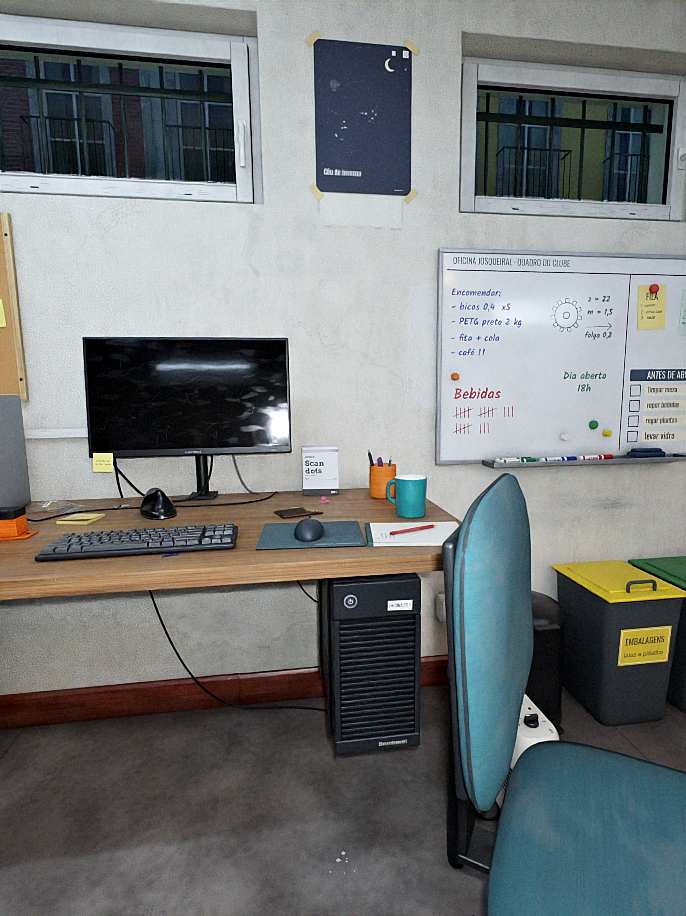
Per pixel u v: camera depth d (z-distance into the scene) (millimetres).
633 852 627
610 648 1428
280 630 1598
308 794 1237
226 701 1587
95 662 1524
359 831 1130
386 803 1207
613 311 1599
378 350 1522
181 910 962
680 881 589
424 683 1683
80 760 1365
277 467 1525
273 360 1306
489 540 509
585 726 1477
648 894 571
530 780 751
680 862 615
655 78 1635
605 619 1424
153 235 1386
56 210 1343
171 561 866
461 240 1514
